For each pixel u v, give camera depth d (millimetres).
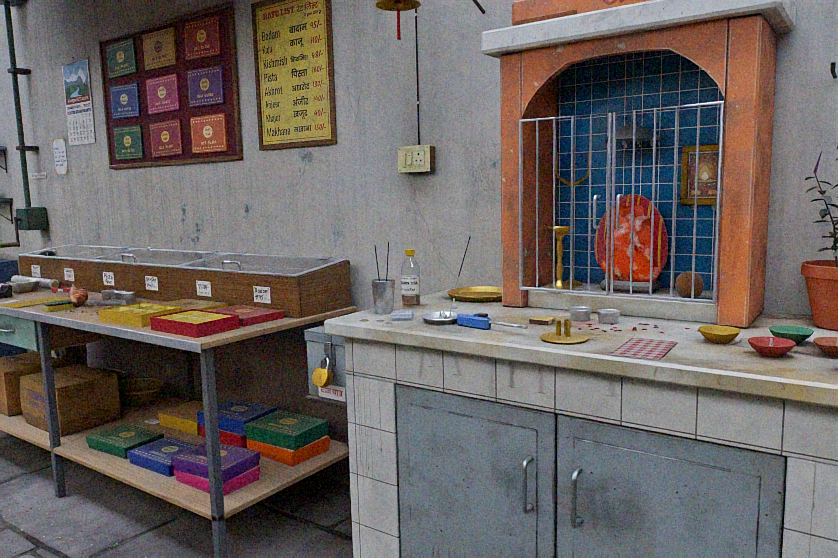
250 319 2242
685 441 1309
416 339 1603
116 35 3298
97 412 2950
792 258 1708
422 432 1694
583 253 2003
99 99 3500
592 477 1433
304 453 2502
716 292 1560
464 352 1526
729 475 1265
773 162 1706
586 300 1798
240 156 2881
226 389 3178
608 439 1403
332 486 2790
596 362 1340
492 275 2236
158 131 3189
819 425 1164
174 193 3220
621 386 1367
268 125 2763
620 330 1558
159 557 2271
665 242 1760
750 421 1230
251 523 2494
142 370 3593
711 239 1786
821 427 1163
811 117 1645
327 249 2670
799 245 1695
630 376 1303
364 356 1777
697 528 1314
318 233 2687
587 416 1420
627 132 1736
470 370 1582
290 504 2635
